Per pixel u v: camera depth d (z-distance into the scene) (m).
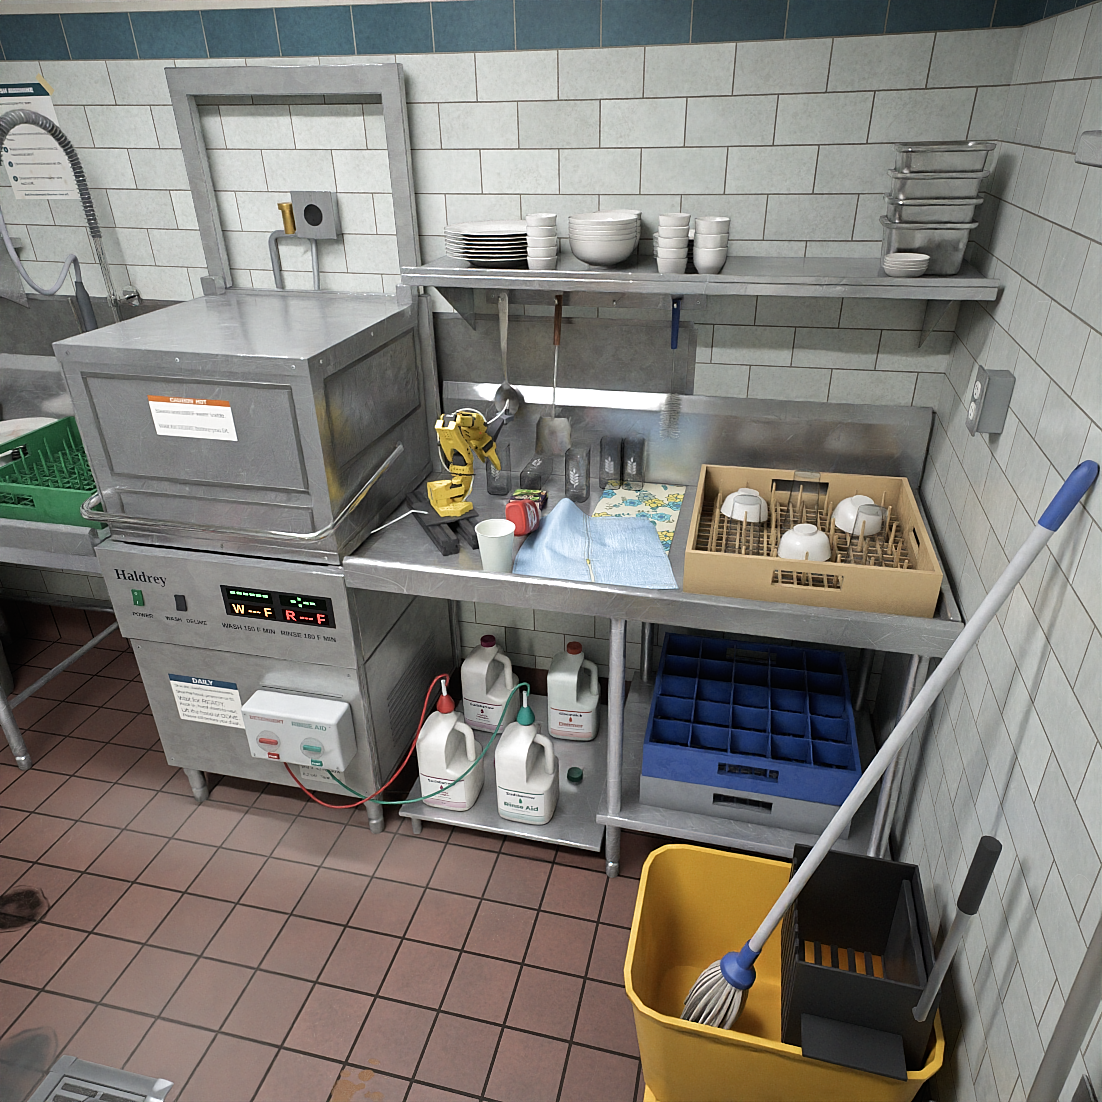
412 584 1.844
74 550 2.046
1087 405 1.145
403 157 2.038
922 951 1.451
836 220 1.935
